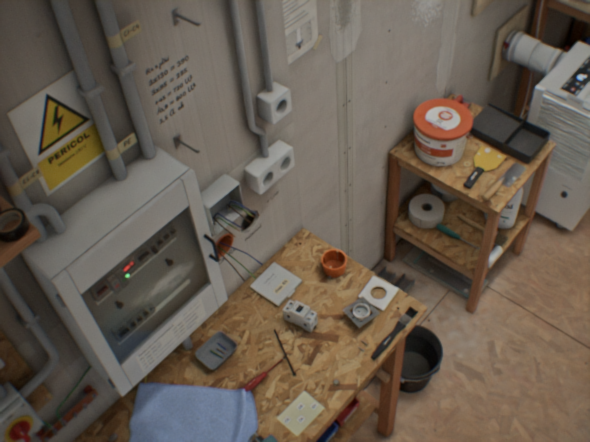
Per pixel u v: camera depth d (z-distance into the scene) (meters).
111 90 1.206
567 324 2.725
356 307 1.816
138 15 1.169
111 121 1.243
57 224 1.210
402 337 1.790
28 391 1.358
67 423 1.591
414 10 2.133
